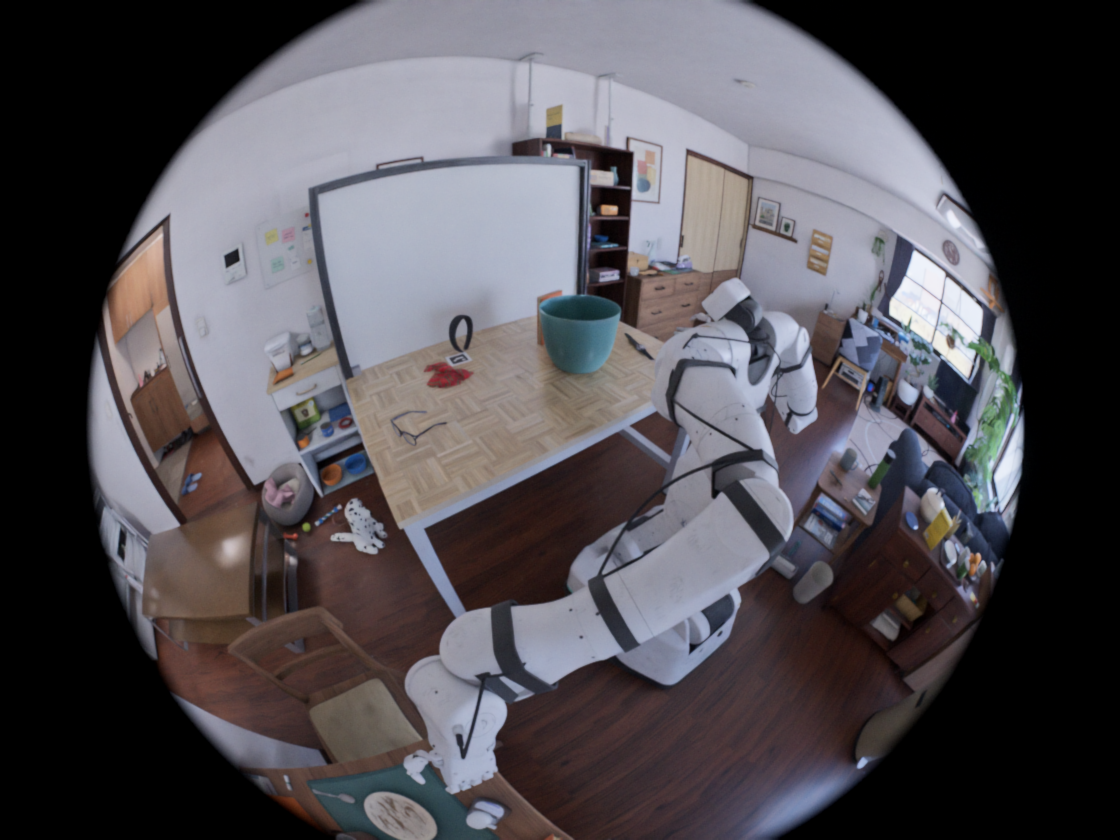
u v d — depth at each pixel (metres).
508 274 1.587
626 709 1.018
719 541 0.292
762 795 0.503
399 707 0.684
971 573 0.409
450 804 0.323
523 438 1.051
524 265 1.610
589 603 0.300
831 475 1.296
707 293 3.884
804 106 0.969
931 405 2.076
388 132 1.225
